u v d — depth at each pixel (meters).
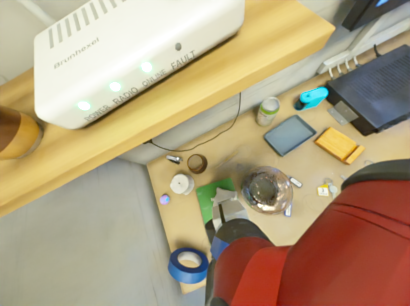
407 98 0.404
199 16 0.090
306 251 0.072
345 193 0.084
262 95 0.504
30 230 0.206
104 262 0.277
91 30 0.109
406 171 0.065
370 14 0.271
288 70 0.436
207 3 0.089
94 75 0.092
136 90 0.110
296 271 0.068
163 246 0.462
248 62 0.109
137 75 0.100
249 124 0.539
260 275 0.082
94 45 0.101
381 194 0.066
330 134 0.450
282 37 0.109
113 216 0.343
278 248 0.099
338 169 0.431
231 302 0.083
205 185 0.503
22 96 0.165
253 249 0.114
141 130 0.112
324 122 0.482
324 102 0.503
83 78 0.092
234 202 0.259
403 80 0.421
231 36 0.121
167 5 0.097
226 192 0.416
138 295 0.308
